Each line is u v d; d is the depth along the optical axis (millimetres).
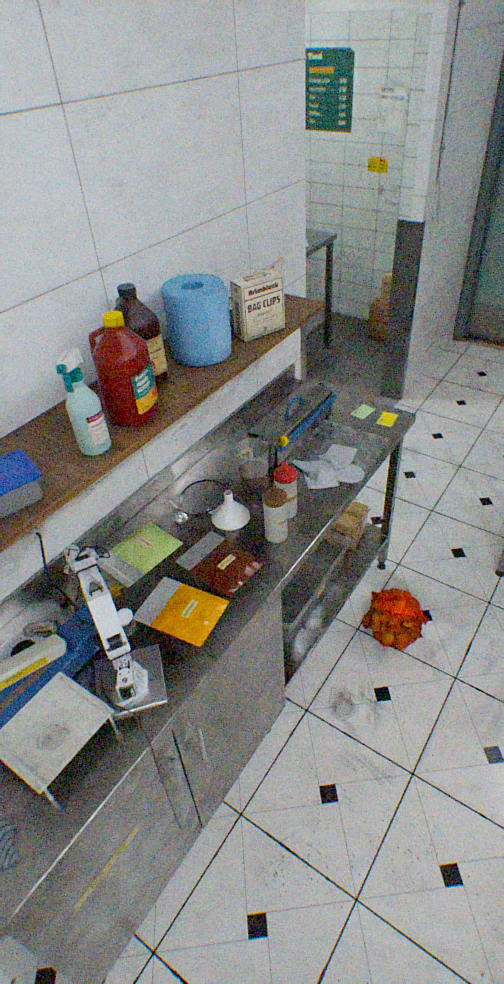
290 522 1809
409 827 1931
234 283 1604
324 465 2002
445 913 1746
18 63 1123
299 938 1716
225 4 1509
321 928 1732
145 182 1481
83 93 1257
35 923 1162
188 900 1803
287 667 2149
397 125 3966
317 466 2005
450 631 2514
